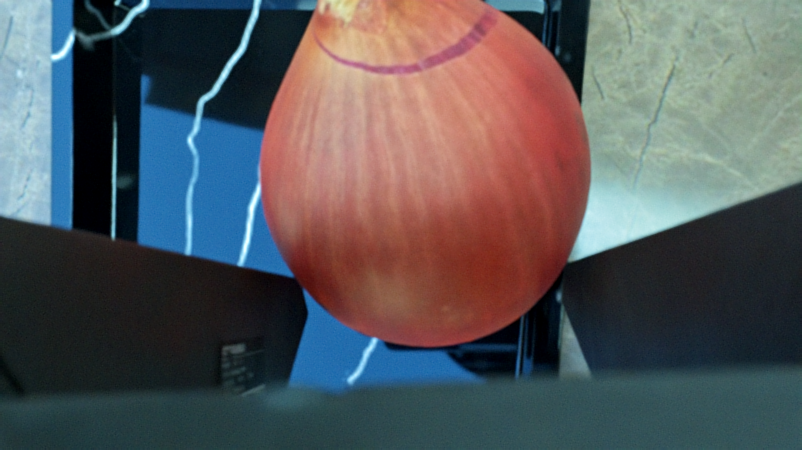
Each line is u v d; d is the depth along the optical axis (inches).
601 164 6.35
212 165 6.44
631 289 3.18
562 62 5.15
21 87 7.50
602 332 3.80
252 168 6.36
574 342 6.53
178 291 2.62
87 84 6.19
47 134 7.48
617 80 6.26
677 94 6.17
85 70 6.14
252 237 6.42
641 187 6.29
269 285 4.03
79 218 6.21
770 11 5.97
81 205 6.22
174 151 6.50
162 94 6.48
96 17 6.25
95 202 6.42
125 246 2.20
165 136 6.51
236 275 3.38
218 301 3.08
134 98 6.54
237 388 3.26
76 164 6.11
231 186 6.42
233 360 3.22
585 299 4.19
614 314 3.52
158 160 6.54
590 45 6.28
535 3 5.73
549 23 5.61
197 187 6.49
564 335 6.55
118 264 2.14
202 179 6.47
